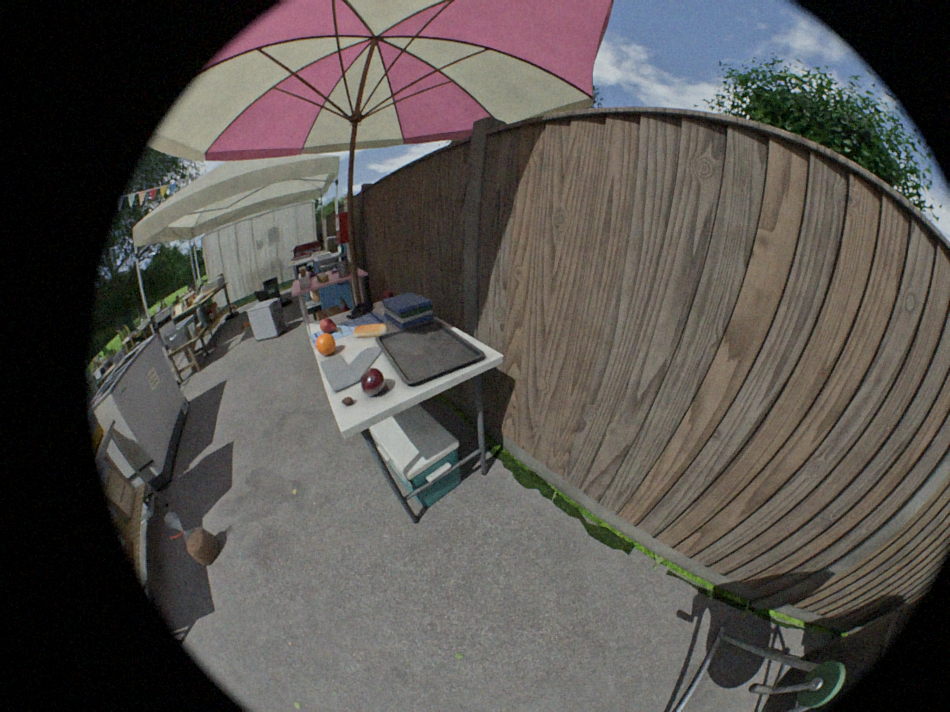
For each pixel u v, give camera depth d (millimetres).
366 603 567
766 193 292
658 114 343
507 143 631
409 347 839
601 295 669
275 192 2250
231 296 2917
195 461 588
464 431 1475
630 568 853
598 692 375
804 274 305
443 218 987
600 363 746
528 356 949
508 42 568
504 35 501
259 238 3012
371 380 574
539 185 635
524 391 1042
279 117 521
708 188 378
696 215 424
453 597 696
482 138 666
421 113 1347
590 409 840
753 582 547
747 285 407
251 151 575
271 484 825
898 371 158
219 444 817
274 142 718
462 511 1044
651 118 361
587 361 785
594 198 564
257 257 3178
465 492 1134
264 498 739
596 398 807
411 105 1214
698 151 345
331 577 598
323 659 264
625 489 869
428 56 675
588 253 636
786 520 441
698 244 452
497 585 771
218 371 1389
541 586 785
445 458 981
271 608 317
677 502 724
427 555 829
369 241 1783
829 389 320
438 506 1043
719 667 343
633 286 596
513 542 948
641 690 354
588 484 994
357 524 855
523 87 1026
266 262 3441
